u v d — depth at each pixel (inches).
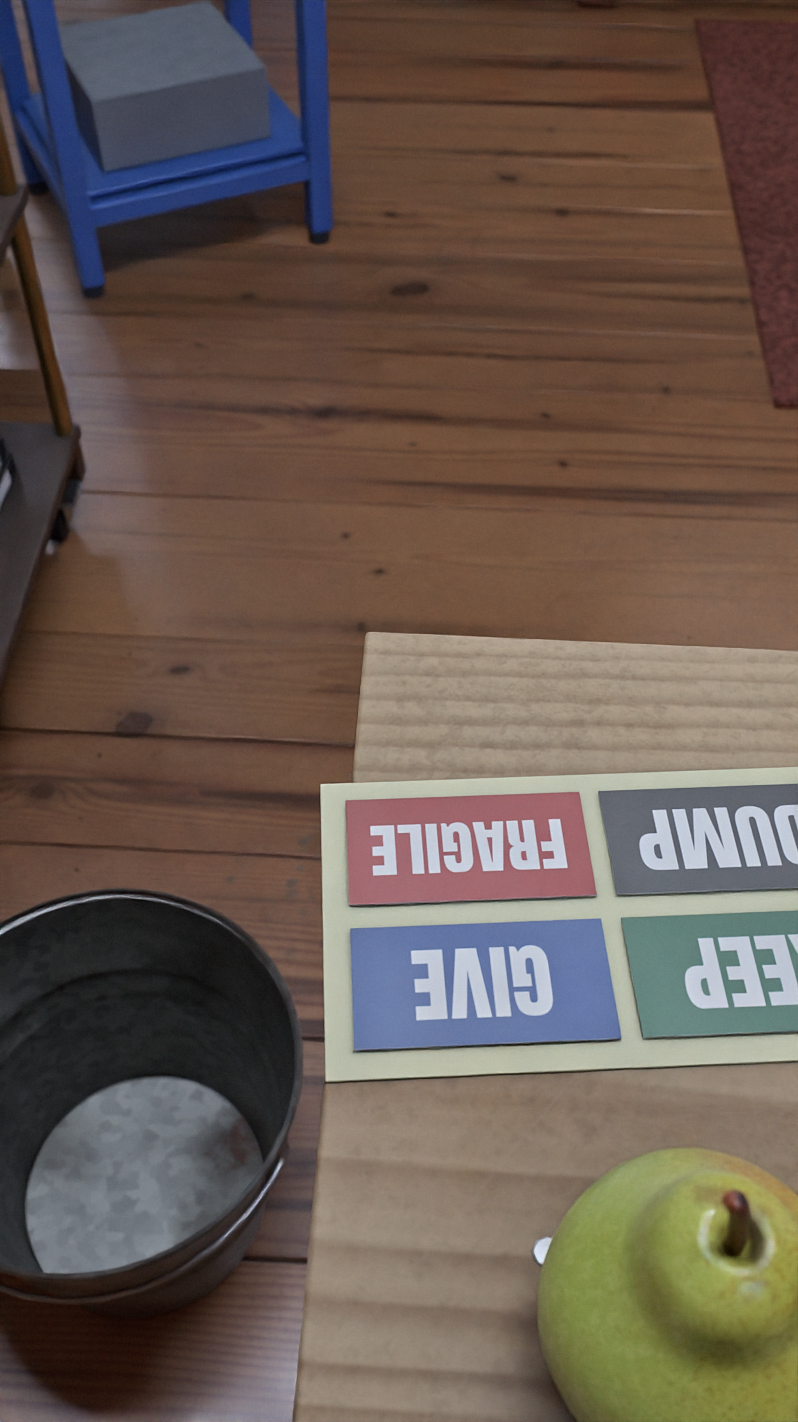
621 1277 10.57
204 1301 40.16
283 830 51.17
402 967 14.80
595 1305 10.71
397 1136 13.68
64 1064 42.39
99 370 69.71
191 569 60.26
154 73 69.92
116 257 76.57
